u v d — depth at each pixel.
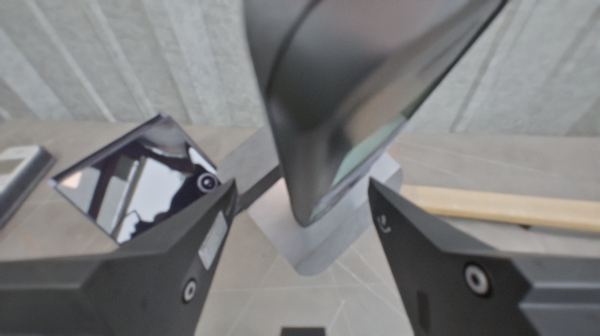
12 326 0.054
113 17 0.337
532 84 0.344
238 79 0.383
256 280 0.212
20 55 0.390
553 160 0.290
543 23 0.292
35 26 0.351
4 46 0.375
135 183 0.208
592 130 0.367
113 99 0.435
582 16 0.284
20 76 0.402
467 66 0.335
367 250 0.225
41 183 0.297
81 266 0.051
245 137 0.340
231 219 0.118
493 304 0.055
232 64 0.367
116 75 0.400
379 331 0.183
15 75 0.398
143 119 0.461
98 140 0.348
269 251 0.229
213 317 0.194
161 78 0.396
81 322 0.053
